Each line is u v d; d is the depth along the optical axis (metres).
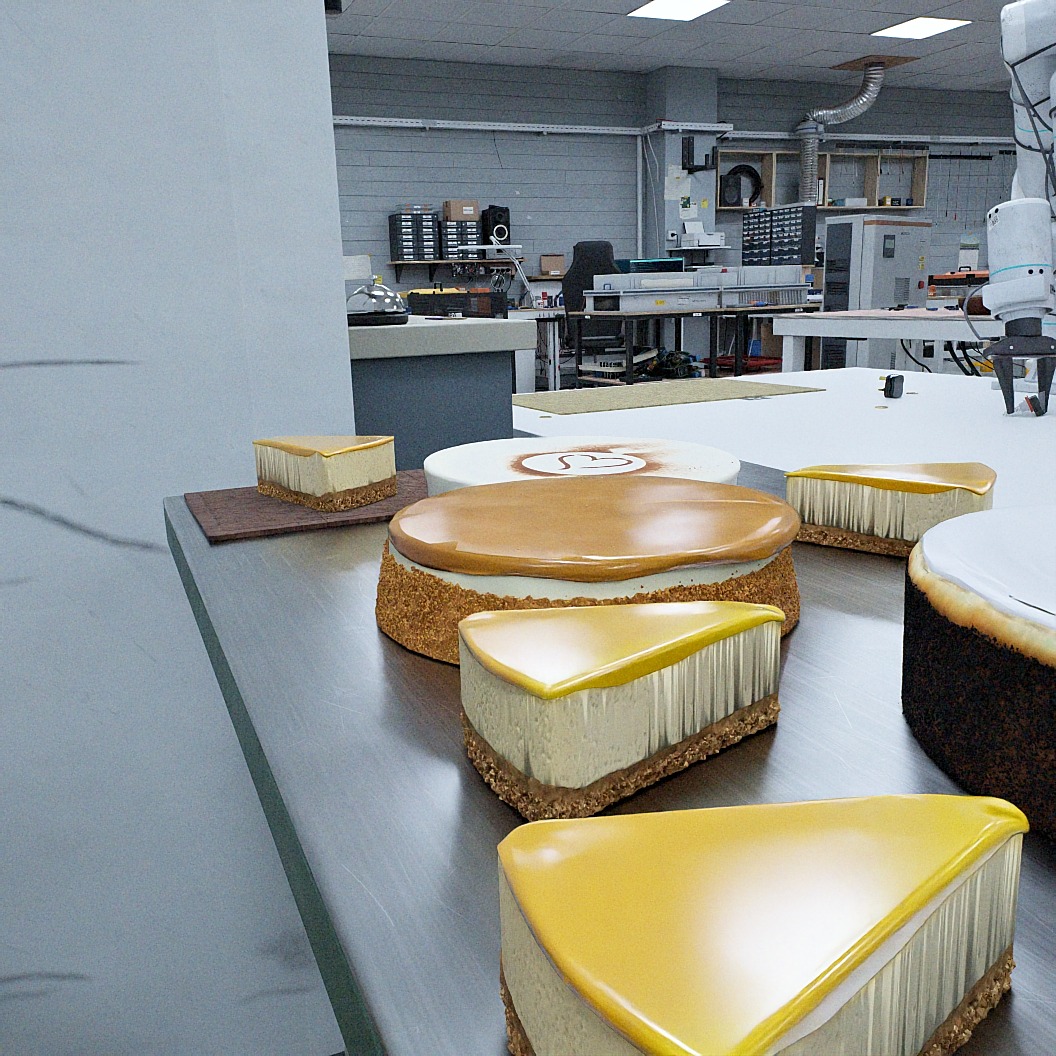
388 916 0.261
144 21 0.877
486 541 0.445
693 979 0.166
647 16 7.797
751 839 0.207
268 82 0.926
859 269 6.278
